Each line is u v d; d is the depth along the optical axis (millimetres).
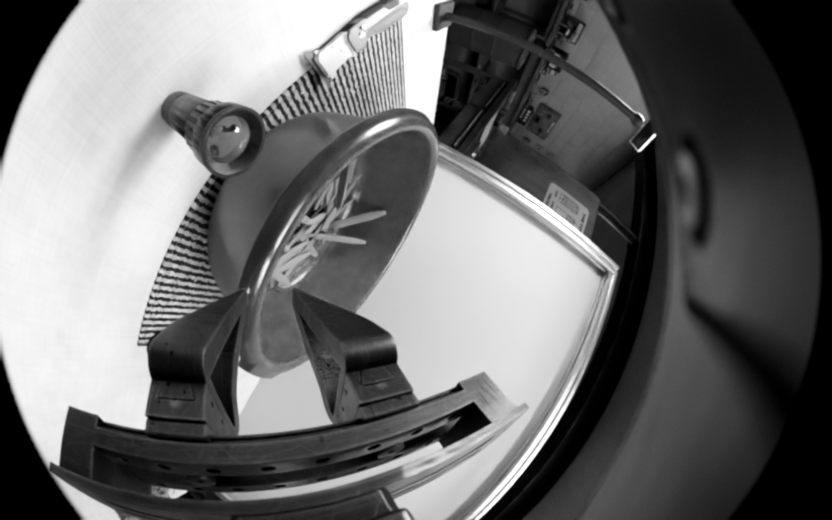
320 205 374
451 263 628
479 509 400
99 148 53
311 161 129
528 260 634
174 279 179
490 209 673
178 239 167
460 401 70
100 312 89
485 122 1035
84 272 67
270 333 294
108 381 94
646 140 236
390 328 582
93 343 78
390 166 393
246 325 142
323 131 180
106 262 91
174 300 187
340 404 75
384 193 446
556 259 637
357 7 170
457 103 1477
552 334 579
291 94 198
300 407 518
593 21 1085
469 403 70
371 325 87
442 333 581
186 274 194
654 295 1200
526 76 1903
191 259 194
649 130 221
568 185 1522
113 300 105
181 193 151
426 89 457
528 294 609
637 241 1410
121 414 107
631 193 2040
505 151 1579
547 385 540
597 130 2288
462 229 654
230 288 174
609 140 2261
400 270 621
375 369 73
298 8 123
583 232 1432
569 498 765
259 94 167
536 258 636
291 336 333
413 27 268
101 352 89
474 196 683
